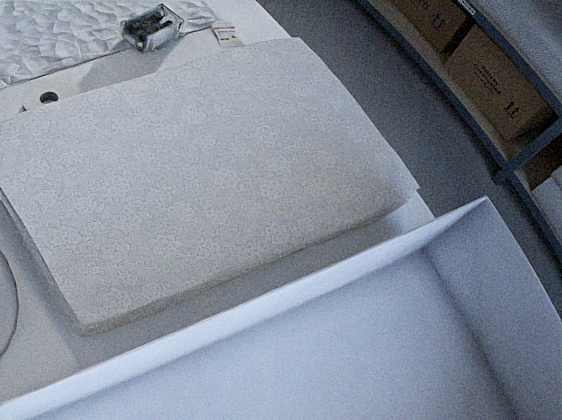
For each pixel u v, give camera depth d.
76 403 0.924
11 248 0.990
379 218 0.989
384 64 2.139
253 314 0.833
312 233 0.905
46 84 1.036
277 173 0.924
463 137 2.057
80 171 0.926
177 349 0.846
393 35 2.072
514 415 0.902
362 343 0.941
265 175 0.923
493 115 1.895
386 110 2.080
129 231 0.902
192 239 0.898
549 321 0.746
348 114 0.955
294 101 0.959
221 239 0.898
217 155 0.932
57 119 0.951
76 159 0.932
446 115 2.081
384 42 2.171
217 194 0.916
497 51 1.691
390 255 0.877
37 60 1.080
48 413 0.920
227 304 0.964
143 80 0.968
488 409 0.908
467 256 0.874
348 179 0.921
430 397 0.916
